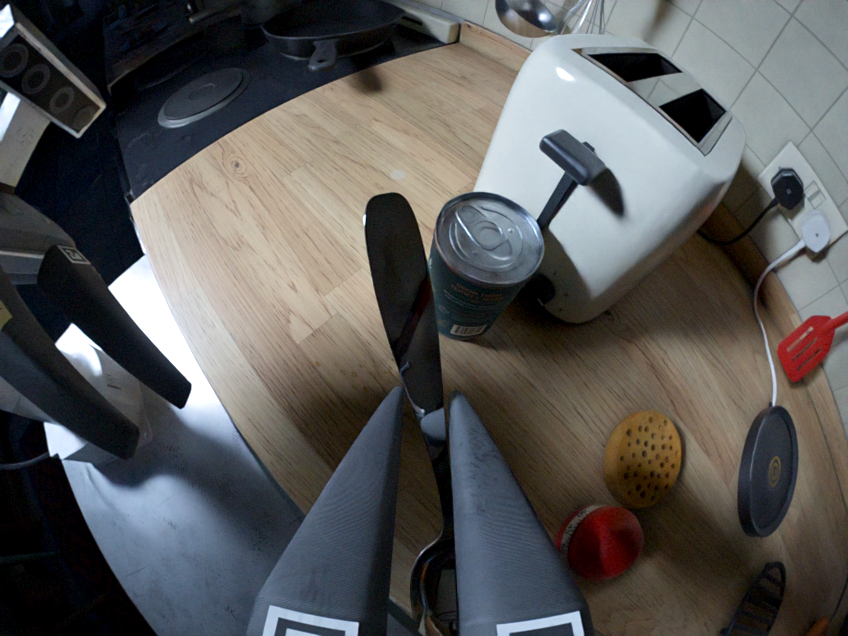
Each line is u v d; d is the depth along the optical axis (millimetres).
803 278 262
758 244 318
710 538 216
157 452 284
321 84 414
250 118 376
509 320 291
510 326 289
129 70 463
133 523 242
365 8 500
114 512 240
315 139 356
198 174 326
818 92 114
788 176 206
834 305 217
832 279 210
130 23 652
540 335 289
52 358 53
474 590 56
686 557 210
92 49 1639
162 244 288
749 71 184
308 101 387
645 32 267
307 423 243
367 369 264
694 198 135
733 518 224
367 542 65
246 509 279
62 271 91
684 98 176
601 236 191
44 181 1409
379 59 453
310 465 231
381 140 362
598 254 202
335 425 245
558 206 205
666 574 204
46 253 87
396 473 91
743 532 214
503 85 443
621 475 228
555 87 156
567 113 160
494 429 255
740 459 253
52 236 92
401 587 200
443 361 272
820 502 215
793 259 269
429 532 220
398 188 335
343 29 478
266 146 348
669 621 177
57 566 560
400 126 375
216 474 288
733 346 309
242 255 291
